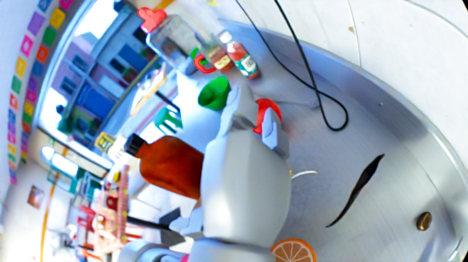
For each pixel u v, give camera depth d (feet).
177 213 5.354
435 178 0.286
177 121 6.922
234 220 0.297
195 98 2.070
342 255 0.490
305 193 0.782
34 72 4.526
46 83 6.263
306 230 0.672
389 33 0.323
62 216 9.236
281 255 0.649
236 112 0.465
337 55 0.761
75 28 5.745
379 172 0.570
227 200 0.310
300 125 1.009
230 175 0.334
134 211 7.156
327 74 0.966
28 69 4.382
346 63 0.698
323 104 0.970
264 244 0.308
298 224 0.715
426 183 0.342
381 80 0.529
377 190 0.539
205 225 0.336
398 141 0.550
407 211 0.371
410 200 0.383
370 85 0.594
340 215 0.605
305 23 0.825
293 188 0.838
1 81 2.034
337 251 0.517
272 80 1.384
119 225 2.807
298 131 0.998
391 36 0.323
